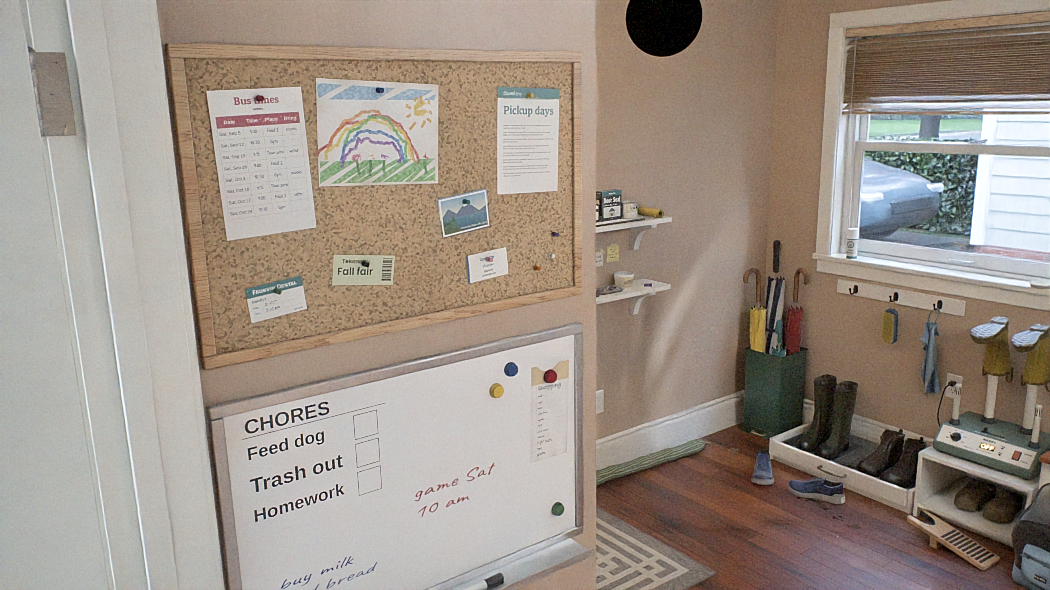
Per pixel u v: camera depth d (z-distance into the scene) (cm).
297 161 125.6
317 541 138.9
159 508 102.8
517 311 157.7
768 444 436.1
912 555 328.7
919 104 378.1
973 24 350.2
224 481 126.8
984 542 337.0
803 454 399.5
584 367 170.8
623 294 370.0
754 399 444.7
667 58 386.1
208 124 117.0
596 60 360.8
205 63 115.4
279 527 134.3
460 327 150.4
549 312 162.6
